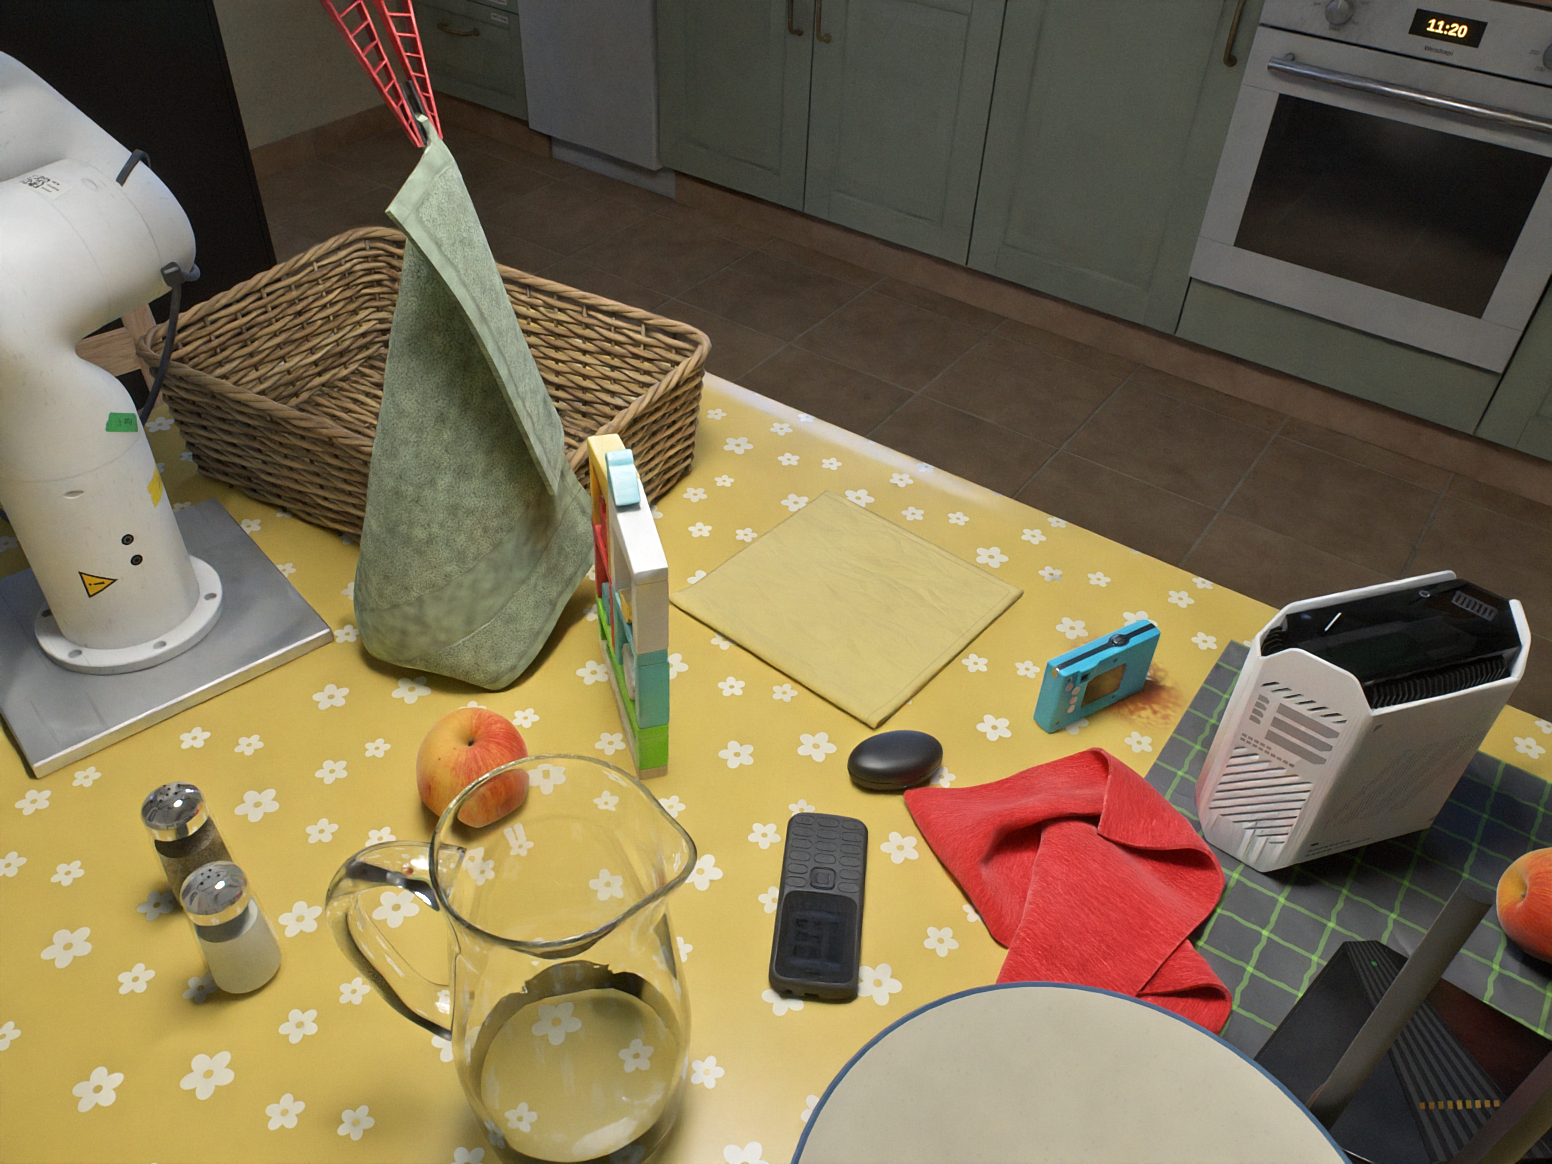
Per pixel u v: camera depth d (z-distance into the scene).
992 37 2.484
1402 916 0.759
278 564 0.970
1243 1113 0.586
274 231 3.070
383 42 3.455
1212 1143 0.589
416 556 0.796
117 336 1.348
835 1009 0.697
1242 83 2.215
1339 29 2.081
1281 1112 0.578
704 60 2.925
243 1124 0.635
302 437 0.919
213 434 0.988
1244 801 0.757
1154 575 1.002
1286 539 2.274
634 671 0.786
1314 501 2.369
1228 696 0.898
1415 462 2.484
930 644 0.923
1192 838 0.768
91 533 0.797
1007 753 0.849
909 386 2.630
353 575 0.963
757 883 0.760
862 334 2.791
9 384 0.715
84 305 0.730
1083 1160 0.606
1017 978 0.700
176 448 1.082
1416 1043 0.663
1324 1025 0.679
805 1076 0.667
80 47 2.094
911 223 2.825
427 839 0.775
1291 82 2.167
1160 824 0.786
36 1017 0.675
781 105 2.873
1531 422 2.270
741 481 1.078
